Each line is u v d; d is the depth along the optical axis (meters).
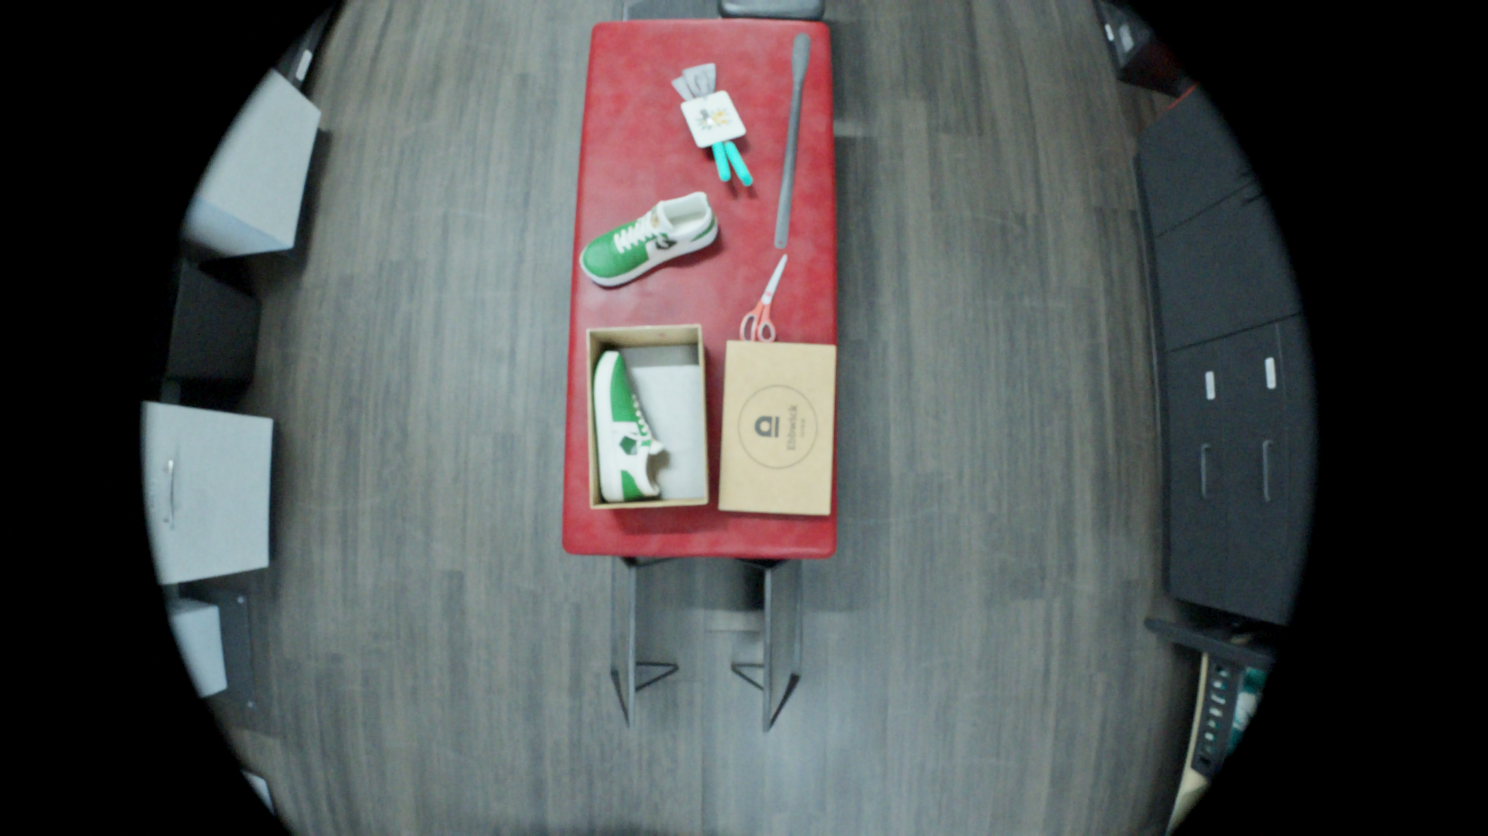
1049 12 1.613
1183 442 1.357
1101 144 1.577
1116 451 1.511
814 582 1.485
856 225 1.553
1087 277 1.546
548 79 1.586
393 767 1.444
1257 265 1.062
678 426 1.070
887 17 1.604
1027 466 1.507
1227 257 1.165
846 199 1.559
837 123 1.575
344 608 1.476
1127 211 1.562
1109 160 1.573
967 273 1.545
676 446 1.066
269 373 1.523
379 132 1.576
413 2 1.613
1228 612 1.450
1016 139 1.575
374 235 1.551
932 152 1.570
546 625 1.476
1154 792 1.438
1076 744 1.452
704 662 1.470
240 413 1.514
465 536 1.492
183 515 1.078
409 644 1.470
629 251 1.027
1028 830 1.434
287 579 1.481
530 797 1.442
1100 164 1.572
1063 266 1.548
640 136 1.114
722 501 1.022
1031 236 1.553
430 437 1.510
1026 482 1.504
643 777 1.448
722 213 1.101
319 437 1.510
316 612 1.475
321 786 1.436
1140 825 1.430
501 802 1.440
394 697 1.459
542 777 1.446
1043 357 1.529
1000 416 1.517
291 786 1.434
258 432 1.354
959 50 1.596
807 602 1.482
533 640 1.473
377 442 1.509
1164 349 1.448
